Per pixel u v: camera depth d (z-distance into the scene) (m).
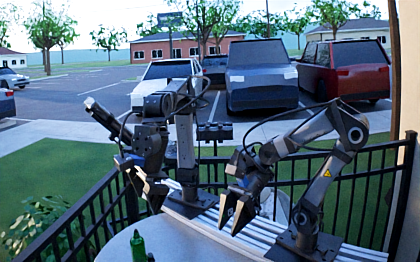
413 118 1.337
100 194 1.279
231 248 0.744
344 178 1.411
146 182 0.639
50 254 1.414
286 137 0.650
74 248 0.977
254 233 0.755
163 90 0.803
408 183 1.294
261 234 0.744
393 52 3.362
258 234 0.747
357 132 0.533
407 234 1.212
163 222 0.927
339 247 0.595
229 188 0.724
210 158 1.586
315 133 0.606
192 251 0.753
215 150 2.291
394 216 1.418
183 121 0.945
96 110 2.075
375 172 1.365
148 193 0.628
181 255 0.736
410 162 1.297
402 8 1.449
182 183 0.989
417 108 1.298
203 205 0.937
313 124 0.610
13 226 1.375
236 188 0.699
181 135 0.953
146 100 0.720
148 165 0.679
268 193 2.067
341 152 0.557
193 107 0.941
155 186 0.638
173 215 0.958
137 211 1.694
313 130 0.610
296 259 0.595
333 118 0.568
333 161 0.574
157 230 0.877
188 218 0.872
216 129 2.207
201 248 0.765
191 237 0.827
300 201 0.621
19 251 1.418
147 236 0.841
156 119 0.703
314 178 0.594
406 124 1.415
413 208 1.209
